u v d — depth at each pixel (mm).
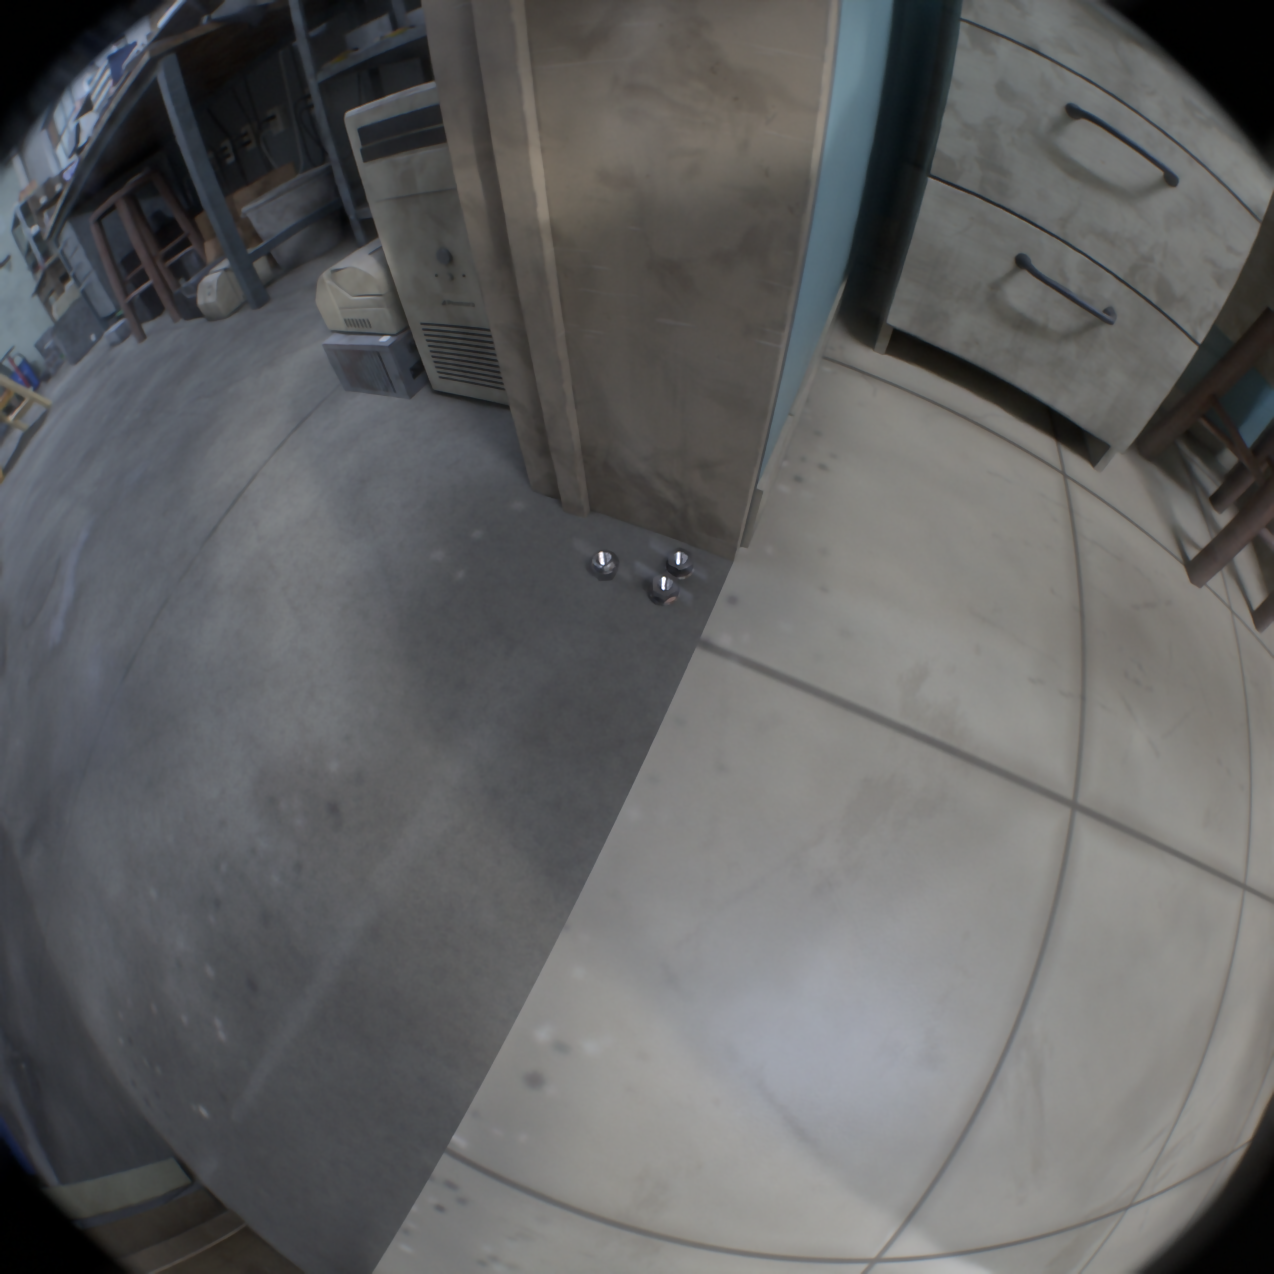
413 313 414
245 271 687
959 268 381
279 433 536
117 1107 158
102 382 889
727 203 167
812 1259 165
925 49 301
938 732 351
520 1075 258
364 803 340
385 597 414
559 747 357
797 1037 265
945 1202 172
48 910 254
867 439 484
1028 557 420
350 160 897
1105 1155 137
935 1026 256
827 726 358
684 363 266
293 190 669
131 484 548
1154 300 235
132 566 462
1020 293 358
